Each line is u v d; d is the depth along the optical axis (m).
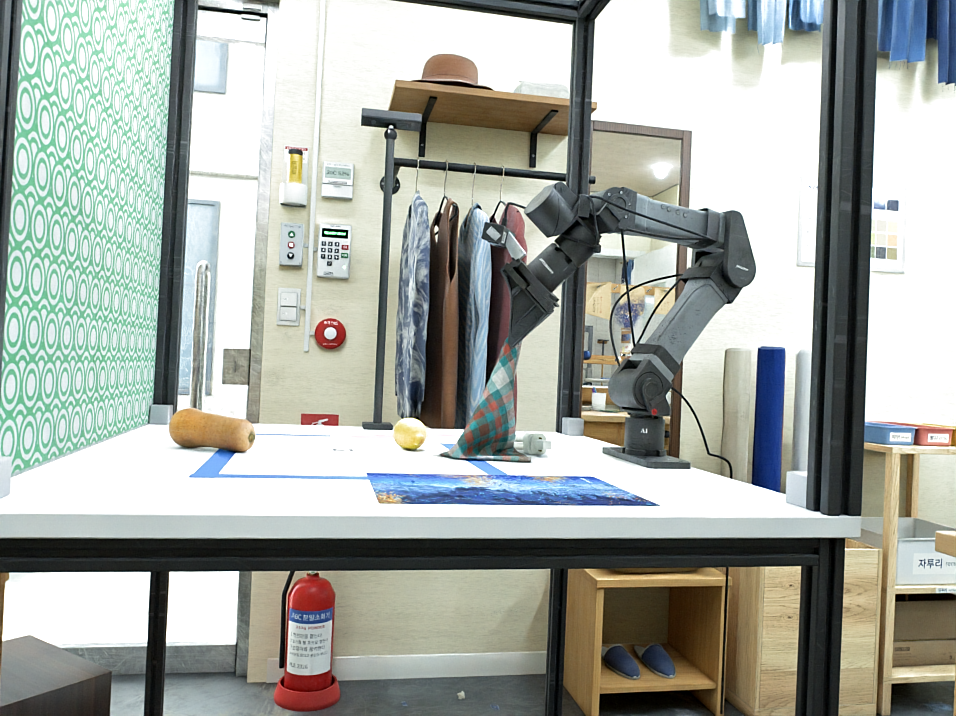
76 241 1.004
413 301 2.044
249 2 2.535
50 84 0.882
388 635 2.556
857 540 2.630
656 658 2.458
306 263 2.515
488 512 0.745
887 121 2.927
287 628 2.351
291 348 2.504
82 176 1.016
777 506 0.852
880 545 2.520
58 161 0.922
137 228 1.331
